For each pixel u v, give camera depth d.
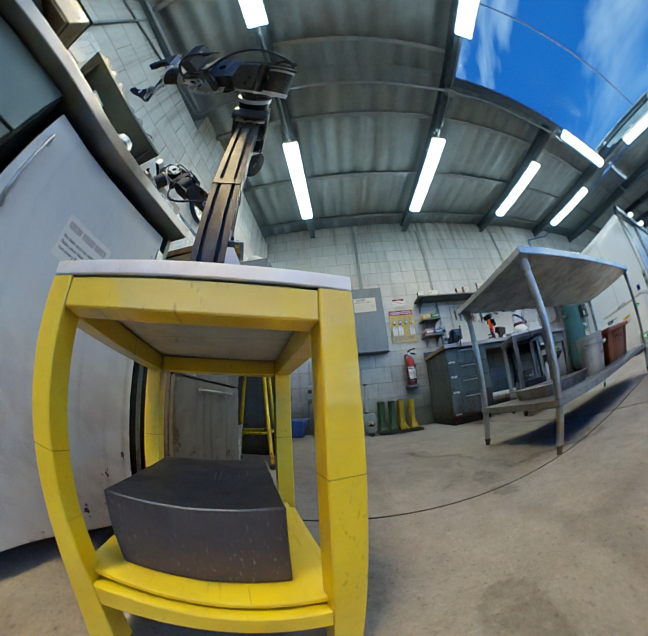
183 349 0.401
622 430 0.219
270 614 0.096
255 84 0.331
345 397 0.185
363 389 2.952
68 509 0.071
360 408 0.185
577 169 1.434
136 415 0.451
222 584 0.127
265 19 0.603
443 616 0.097
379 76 1.380
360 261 3.603
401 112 1.740
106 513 0.240
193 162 1.590
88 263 0.151
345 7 0.573
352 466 0.166
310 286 0.213
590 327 2.555
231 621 0.075
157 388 0.410
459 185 2.759
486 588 0.116
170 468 0.278
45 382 0.104
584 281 0.885
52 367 0.113
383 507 0.603
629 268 1.158
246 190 2.813
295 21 0.742
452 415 2.144
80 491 0.202
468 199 3.061
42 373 0.104
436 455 1.136
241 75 0.306
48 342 0.115
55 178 0.180
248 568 0.148
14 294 0.137
